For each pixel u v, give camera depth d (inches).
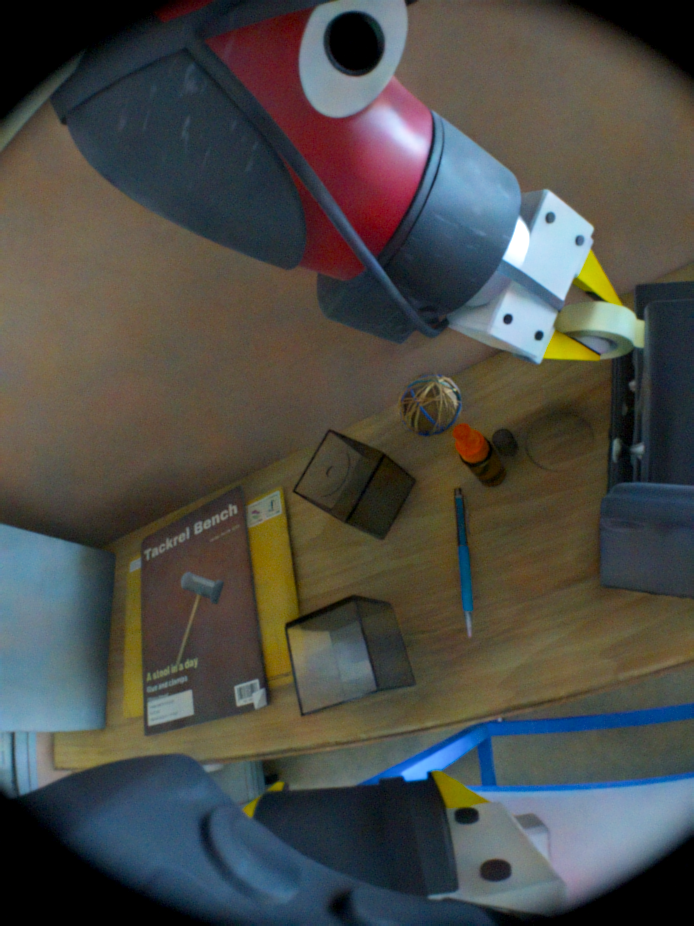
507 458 16.75
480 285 7.55
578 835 14.44
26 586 20.65
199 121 4.62
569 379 16.75
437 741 45.20
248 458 22.14
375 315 8.67
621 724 32.07
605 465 14.93
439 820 2.99
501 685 13.85
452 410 16.91
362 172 5.69
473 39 8.77
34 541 21.88
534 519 15.42
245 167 5.11
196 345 15.23
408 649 15.77
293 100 4.87
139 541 25.65
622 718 32.21
